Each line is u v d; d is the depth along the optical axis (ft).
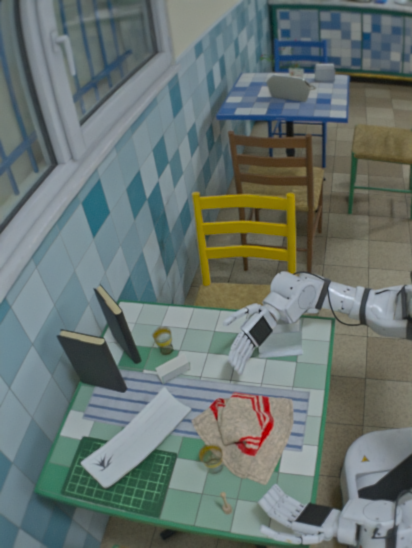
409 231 9.422
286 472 3.714
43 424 4.362
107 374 4.162
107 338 4.825
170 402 4.120
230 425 3.865
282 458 3.802
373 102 13.878
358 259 8.948
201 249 6.244
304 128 12.785
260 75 9.574
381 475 4.811
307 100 8.466
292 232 5.901
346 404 6.856
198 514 3.516
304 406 4.121
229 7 9.311
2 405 3.712
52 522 4.480
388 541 2.697
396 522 2.722
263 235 9.631
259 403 4.081
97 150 4.997
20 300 3.911
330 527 2.935
